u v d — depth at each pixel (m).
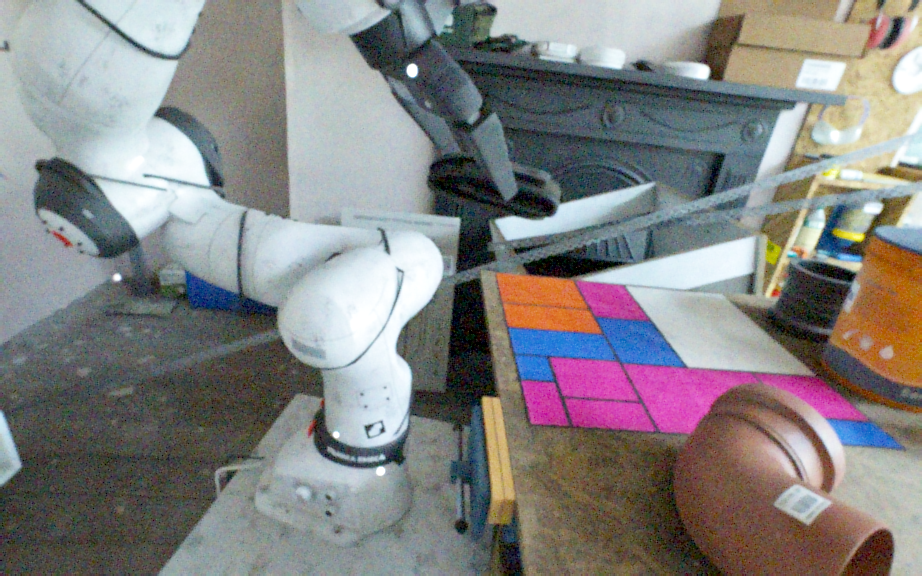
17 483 1.335
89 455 1.439
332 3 0.292
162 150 0.585
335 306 0.469
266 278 0.574
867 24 1.645
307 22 1.626
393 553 0.643
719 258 1.212
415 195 1.892
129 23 0.429
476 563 0.643
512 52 1.688
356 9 0.293
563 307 0.938
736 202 1.881
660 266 1.199
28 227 1.856
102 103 0.444
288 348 0.516
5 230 1.762
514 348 0.783
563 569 0.445
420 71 0.325
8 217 1.770
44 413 1.570
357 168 1.840
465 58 1.524
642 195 1.686
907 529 0.537
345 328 0.472
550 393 0.685
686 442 0.515
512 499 0.513
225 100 2.070
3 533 1.211
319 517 0.668
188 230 0.600
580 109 1.708
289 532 0.653
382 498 0.661
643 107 1.717
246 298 0.616
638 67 1.638
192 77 2.028
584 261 2.340
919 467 0.633
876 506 0.562
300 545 0.638
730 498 0.423
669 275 1.214
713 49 1.662
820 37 1.531
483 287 0.981
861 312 0.761
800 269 0.916
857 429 0.689
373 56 0.334
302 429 0.727
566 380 0.718
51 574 1.134
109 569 1.154
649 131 1.753
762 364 0.825
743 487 0.423
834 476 0.478
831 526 0.373
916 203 3.022
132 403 1.651
